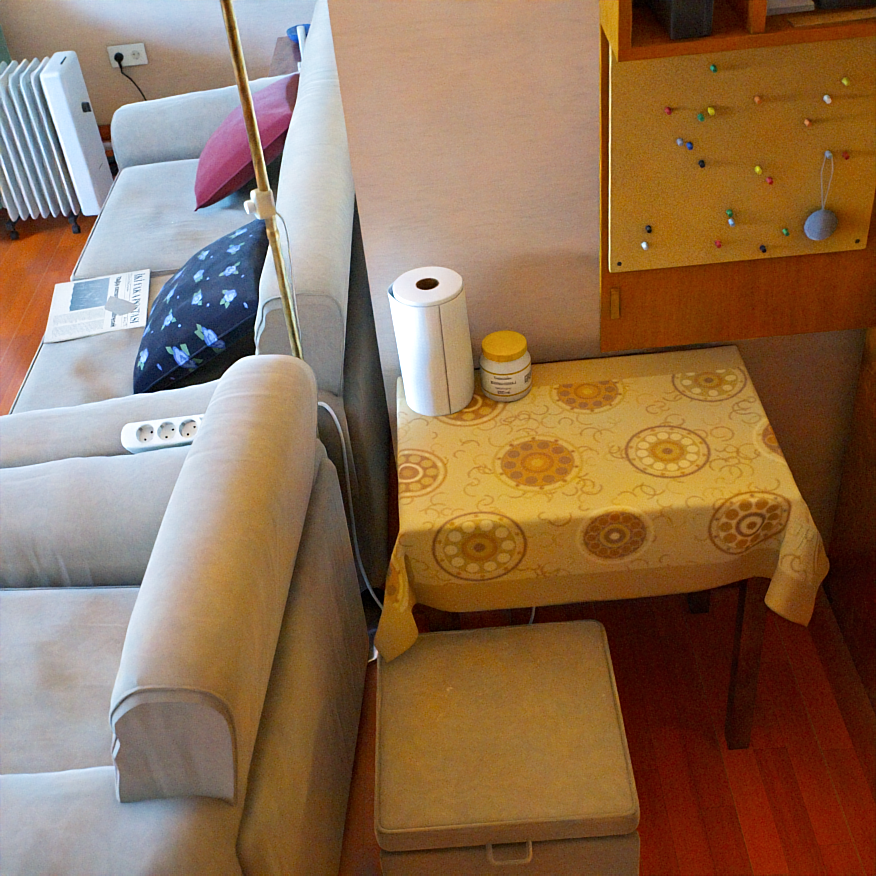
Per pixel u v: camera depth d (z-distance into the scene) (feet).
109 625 6.739
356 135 6.165
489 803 5.531
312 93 9.174
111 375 8.878
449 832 5.471
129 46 15.534
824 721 7.386
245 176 10.823
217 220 10.827
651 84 5.522
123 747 4.779
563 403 6.652
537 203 6.443
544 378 6.867
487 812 5.498
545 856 5.628
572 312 6.903
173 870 4.796
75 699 6.331
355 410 7.525
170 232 10.700
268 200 6.207
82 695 6.352
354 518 8.036
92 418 7.606
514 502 6.007
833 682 7.623
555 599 6.252
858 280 6.287
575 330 6.985
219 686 4.562
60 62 13.021
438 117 6.112
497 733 5.845
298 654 5.869
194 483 5.367
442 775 5.684
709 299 6.341
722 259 6.138
